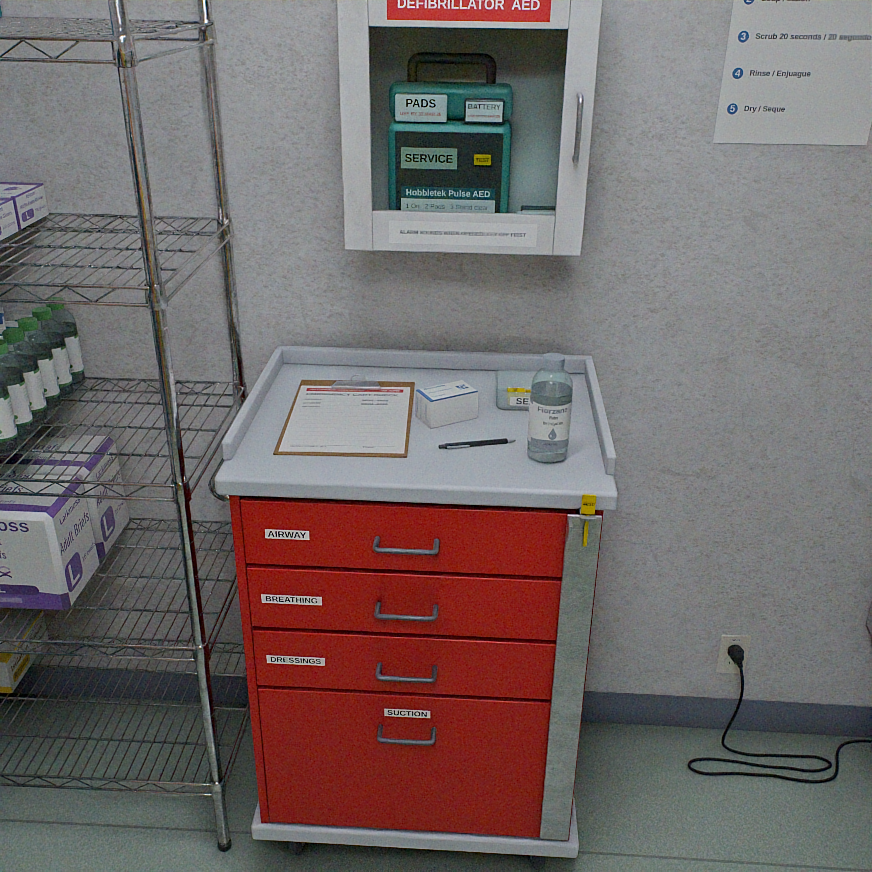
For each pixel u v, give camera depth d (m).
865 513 2.091
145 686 2.440
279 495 1.534
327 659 1.689
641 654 2.303
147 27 1.546
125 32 1.314
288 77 1.751
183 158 1.830
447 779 1.804
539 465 1.577
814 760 2.301
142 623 2.352
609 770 2.262
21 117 1.814
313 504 1.545
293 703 1.741
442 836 1.871
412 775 1.805
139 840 2.069
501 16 1.485
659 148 1.769
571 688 1.670
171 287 1.950
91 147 1.831
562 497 1.504
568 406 1.539
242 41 1.728
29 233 1.917
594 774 2.250
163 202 1.871
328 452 1.603
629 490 2.100
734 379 1.967
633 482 2.091
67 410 1.898
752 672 2.307
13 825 2.102
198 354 2.014
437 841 1.872
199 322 1.981
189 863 2.017
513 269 1.889
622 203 1.818
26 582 1.854
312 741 1.781
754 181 1.785
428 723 1.743
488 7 1.480
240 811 2.141
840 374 1.948
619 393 1.997
